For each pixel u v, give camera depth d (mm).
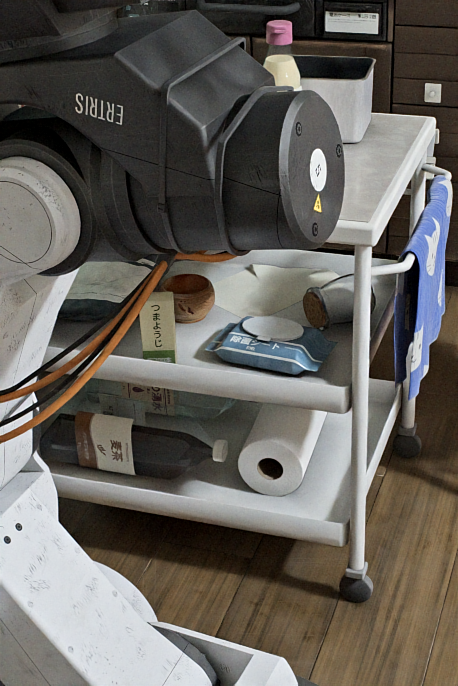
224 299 1943
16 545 1171
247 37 2502
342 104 1699
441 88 2422
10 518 1181
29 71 841
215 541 1928
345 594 1785
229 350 1740
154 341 1727
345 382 1704
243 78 875
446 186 1755
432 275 1651
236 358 1741
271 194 814
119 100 820
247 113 830
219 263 2057
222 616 1775
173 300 1725
